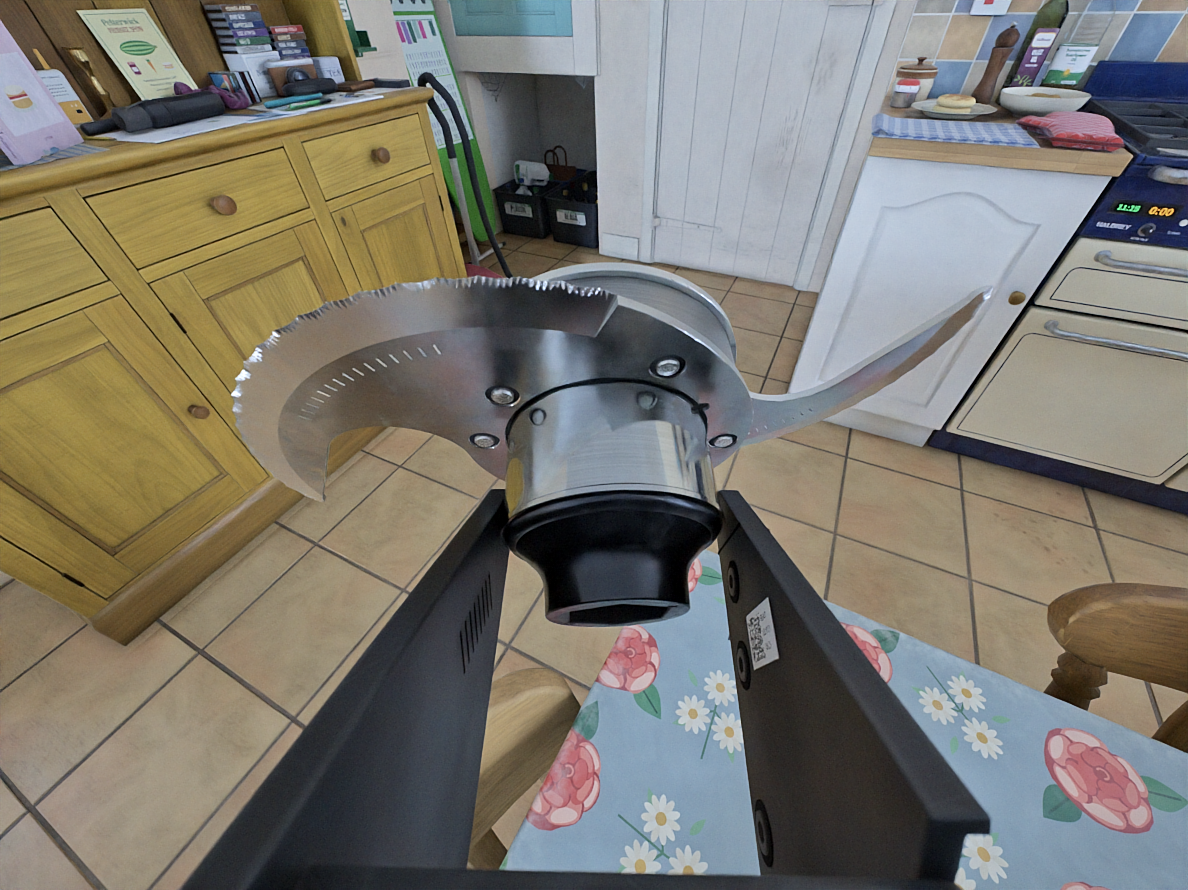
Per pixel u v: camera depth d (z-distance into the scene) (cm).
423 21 219.5
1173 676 35.3
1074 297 110.3
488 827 35.4
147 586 114.9
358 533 137.3
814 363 150.8
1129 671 36.3
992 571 124.4
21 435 89.0
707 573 42.3
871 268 125.7
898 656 36.7
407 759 5.3
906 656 36.7
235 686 107.1
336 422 9.7
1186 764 31.2
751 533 8.2
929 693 34.8
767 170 216.1
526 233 302.7
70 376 92.8
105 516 104.6
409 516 141.5
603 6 203.4
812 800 5.4
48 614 120.7
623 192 252.7
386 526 139.0
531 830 29.5
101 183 88.2
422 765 5.7
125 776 94.9
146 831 88.4
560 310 7.5
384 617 118.4
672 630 38.6
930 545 130.5
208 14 124.2
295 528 139.1
